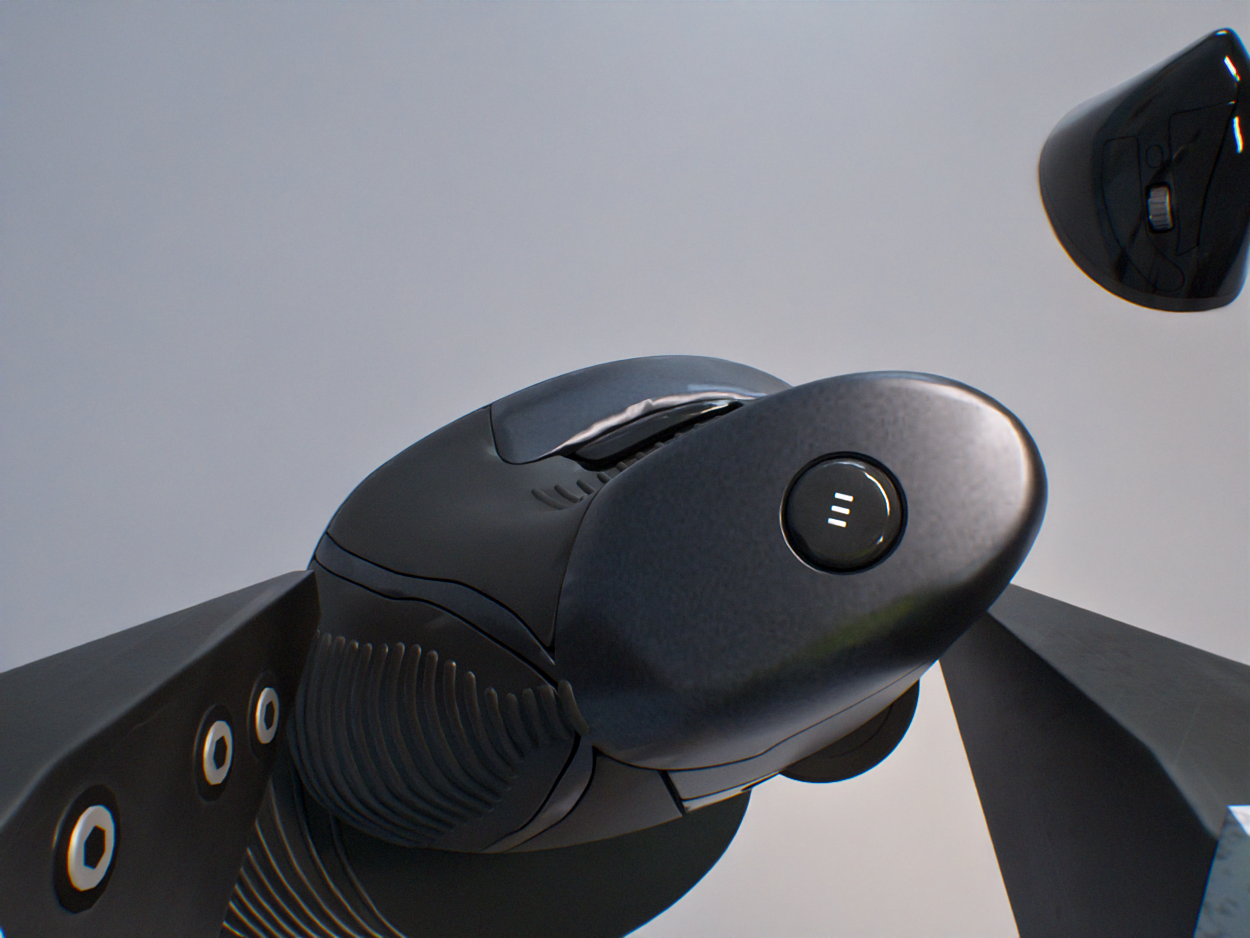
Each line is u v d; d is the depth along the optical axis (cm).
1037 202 45.0
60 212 44.8
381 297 43.0
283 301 43.0
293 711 12.8
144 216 44.7
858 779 35.2
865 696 8.5
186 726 8.7
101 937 7.3
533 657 9.4
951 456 7.8
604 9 49.6
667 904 14.4
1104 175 41.5
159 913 8.2
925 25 49.2
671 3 49.8
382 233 44.4
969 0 49.8
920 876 34.0
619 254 43.9
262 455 40.1
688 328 42.4
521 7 49.7
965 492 7.7
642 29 49.1
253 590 11.2
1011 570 7.9
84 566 38.3
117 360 41.9
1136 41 48.7
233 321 42.6
